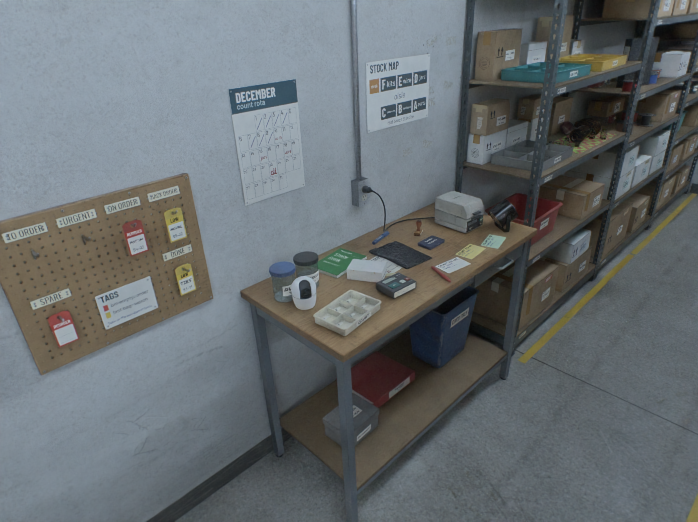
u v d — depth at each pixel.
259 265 1.858
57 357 1.402
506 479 2.075
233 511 1.993
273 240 1.868
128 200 1.400
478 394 2.535
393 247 2.087
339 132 1.934
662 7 2.813
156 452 1.791
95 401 1.554
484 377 2.410
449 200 2.201
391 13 1.930
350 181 2.068
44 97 1.199
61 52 1.194
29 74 1.163
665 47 4.480
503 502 1.980
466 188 2.760
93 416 1.565
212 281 1.728
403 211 2.403
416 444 2.261
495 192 3.021
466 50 2.314
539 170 2.273
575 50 2.892
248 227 1.765
